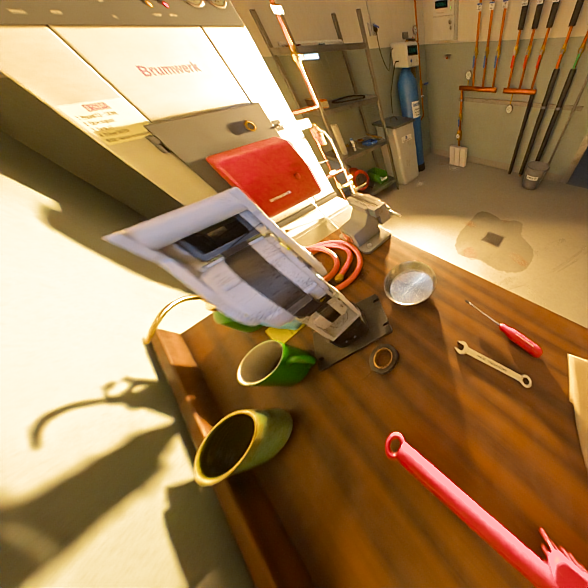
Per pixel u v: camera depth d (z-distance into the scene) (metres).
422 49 2.340
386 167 2.608
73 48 0.553
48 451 0.205
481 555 0.250
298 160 0.884
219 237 0.248
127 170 1.103
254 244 0.159
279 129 0.991
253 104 0.873
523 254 1.740
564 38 1.722
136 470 0.239
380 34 1.883
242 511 0.252
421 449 0.317
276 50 1.300
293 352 0.361
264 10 1.252
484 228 1.997
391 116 2.361
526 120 2.220
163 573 0.191
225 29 0.742
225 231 0.252
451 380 0.379
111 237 0.114
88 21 0.554
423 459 0.271
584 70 1.784
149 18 0.621
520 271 1.616
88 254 0.526
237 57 0.794
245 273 0.141
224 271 0.139
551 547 0.232
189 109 0.754
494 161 2.844
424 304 0.490
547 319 0.452
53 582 0.154
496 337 0.430
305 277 0.164
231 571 0.222
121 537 0.192
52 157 0.929
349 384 0.381
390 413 0.349
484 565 0.245
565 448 0.311
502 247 1.808
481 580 0.238
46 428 0.218
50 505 0.180
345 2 1.565
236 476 0.283
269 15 1.278
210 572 0.211
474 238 1.904
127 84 0.636
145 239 0.124
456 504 0.240
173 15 0.651
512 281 1.553
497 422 0.335
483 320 0.456
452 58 2.277
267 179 0.815
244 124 0.868
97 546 0.179
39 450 0.202
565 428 0.326
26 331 0.282
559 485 0.286
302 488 0.294
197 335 0.460
